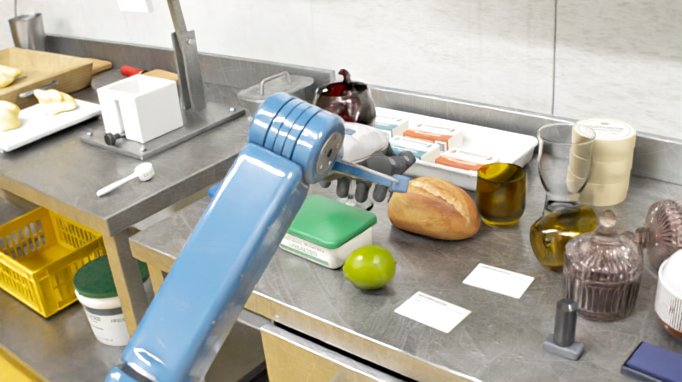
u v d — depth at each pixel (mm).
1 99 1758
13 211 2960
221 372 1842
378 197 1037
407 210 1098
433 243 1106
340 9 1617
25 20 2208
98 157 1483
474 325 913
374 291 1001
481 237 1110
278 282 1040
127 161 1449
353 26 1614
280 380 1042
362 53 1630
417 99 1500
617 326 881
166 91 1516
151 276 1228
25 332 2050
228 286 697
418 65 1549
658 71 1227
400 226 1127
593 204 1173
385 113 1530
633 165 1256
